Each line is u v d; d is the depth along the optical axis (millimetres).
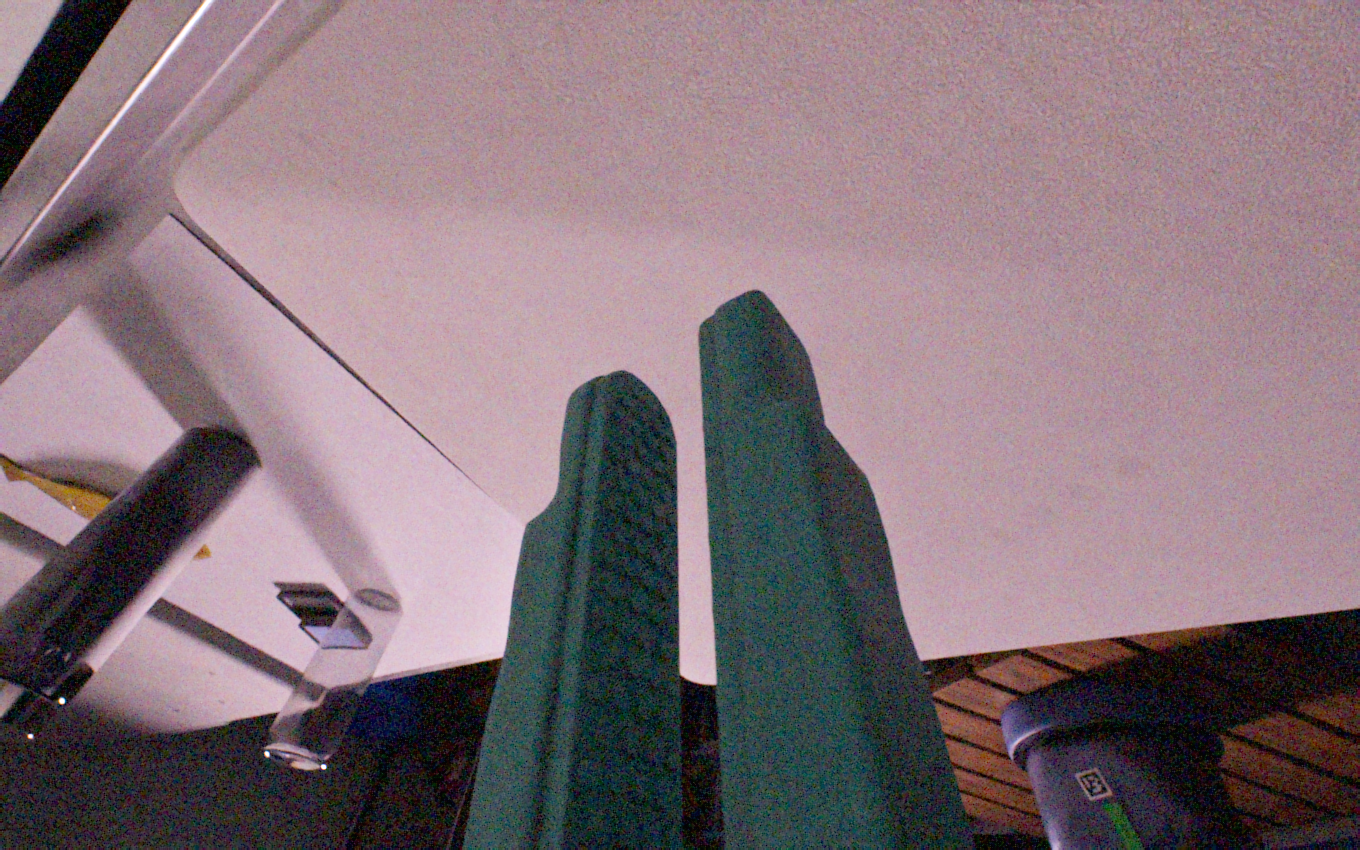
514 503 223
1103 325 144
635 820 64
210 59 295
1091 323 144
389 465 525
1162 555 195
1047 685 647
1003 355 153
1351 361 141
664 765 71
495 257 153
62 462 592
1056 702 632
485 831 60
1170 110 113
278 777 1762
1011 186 125
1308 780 713
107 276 422
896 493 192
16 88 290
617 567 79
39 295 446
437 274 159
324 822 1825
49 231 354
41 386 516
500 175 139
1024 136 119
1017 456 175
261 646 842
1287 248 126
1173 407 156
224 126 140
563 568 76
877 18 109
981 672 647
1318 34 102
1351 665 599
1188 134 115
